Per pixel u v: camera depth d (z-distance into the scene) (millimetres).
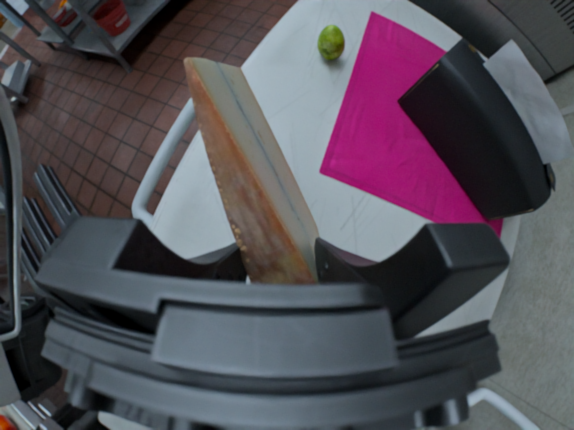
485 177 245
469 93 195
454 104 219
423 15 321
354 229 278
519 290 311
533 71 127
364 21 304
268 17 1215
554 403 115
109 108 1098
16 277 68
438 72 206
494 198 251
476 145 230
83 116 1080
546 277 255
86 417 292
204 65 74
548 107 137
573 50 172
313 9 298
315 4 299
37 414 195
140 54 1134
